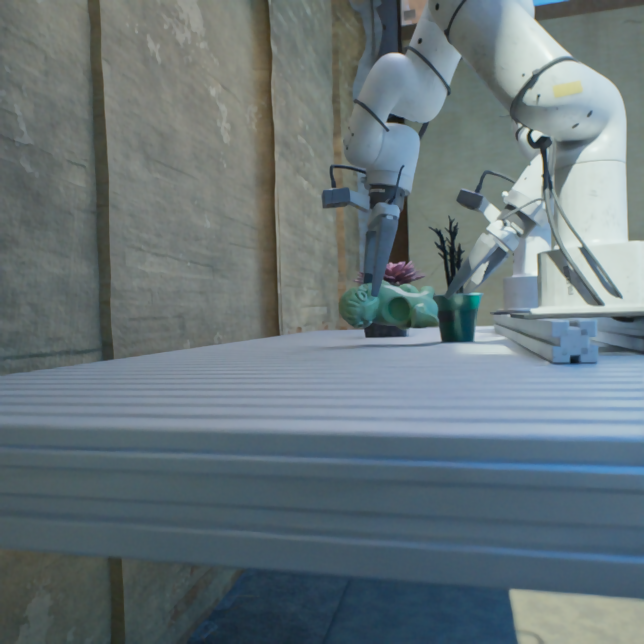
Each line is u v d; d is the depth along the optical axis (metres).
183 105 1.420
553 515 0.238
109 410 0.334
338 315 2.791
